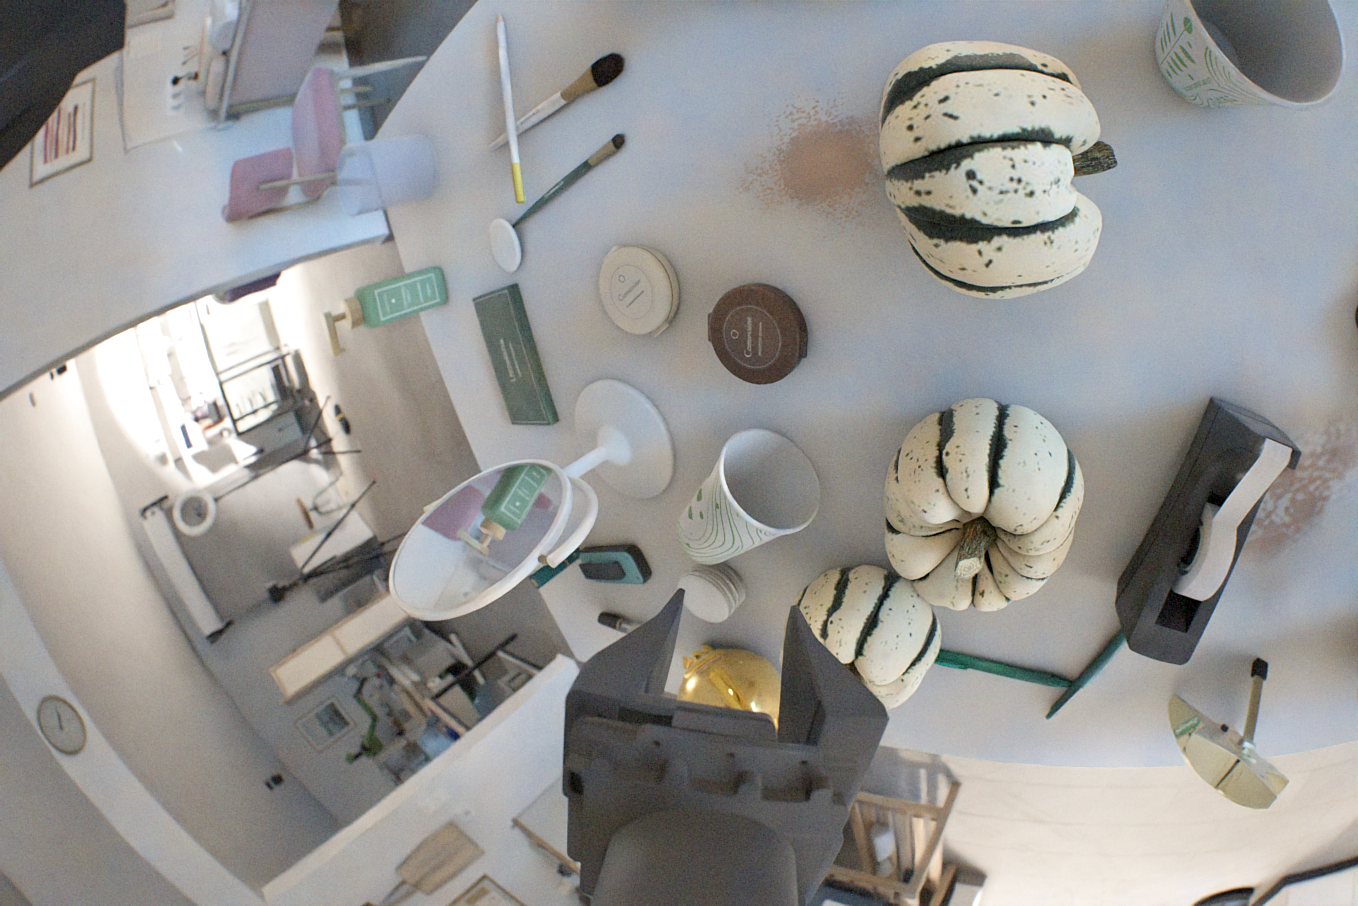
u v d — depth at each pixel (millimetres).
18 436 1213
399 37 1555
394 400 2772
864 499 367
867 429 344
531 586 2608
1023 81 132
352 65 1753
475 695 4826
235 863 1375
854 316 318
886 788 1667
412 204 559
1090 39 162
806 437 376
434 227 547
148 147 1069
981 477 219
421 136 499
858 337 322
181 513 3599
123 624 1980
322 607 4919
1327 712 141
